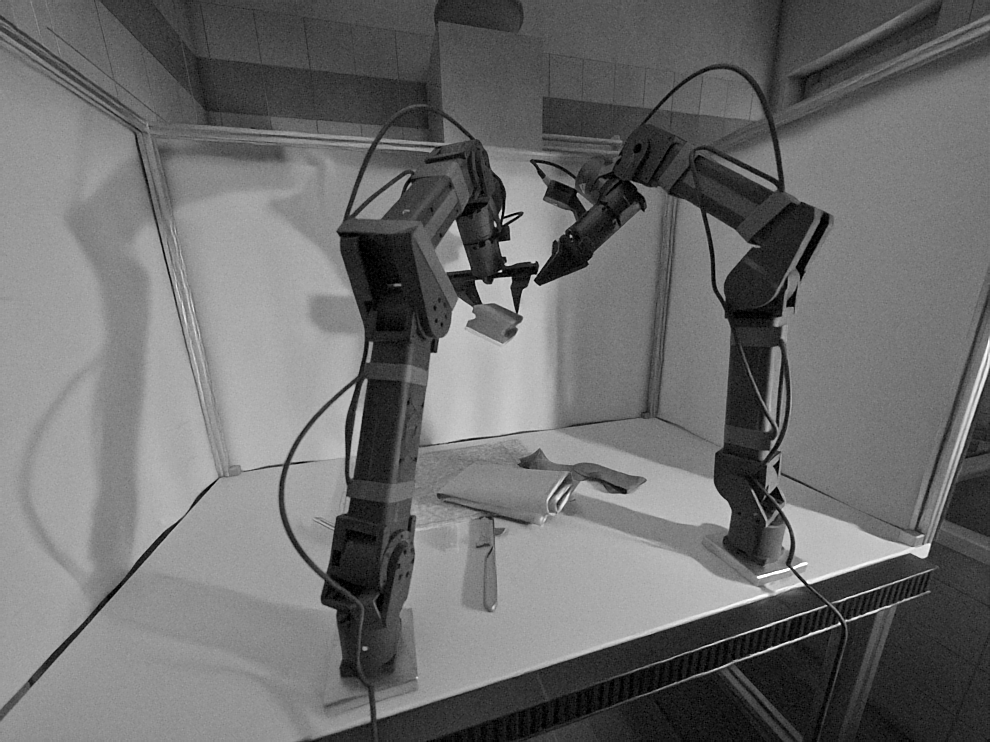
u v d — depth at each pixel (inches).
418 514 25.03
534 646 15.68
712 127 66.22
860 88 21.77
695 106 64.42
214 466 30.89
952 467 19.80
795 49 63.11
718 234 32.67
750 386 18.03
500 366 36.83
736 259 31.32
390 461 14.11
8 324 15.36
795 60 63.27
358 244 13.94
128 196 23.88
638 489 27.57
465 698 13.86
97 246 20.65
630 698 15.10
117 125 23.46
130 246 23.55
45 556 16.09
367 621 13.39
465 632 16.42
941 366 20.24
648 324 40.25
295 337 31.30
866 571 19.31
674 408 40.40
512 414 38.74
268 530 24.04
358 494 14.18
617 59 59.05
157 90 36.32
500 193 22.68
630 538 22.22
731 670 34.20
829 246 24.71
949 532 31.41
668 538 22.12
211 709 13.64
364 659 13.73
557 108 58.30
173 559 21.61
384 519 13.87
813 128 25.04
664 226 37.46
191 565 21.08
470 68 42.94
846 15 56.10
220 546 22.62
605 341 39.66
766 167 28.30
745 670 42.27
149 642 16.40
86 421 18.80
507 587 18.83
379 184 30.24
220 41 45.69
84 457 18.39
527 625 16.67
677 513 24.52
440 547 21.94
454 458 33.30
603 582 18.97
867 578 18.86
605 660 15.11
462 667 14.89
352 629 13.51
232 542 22.96
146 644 16.31
